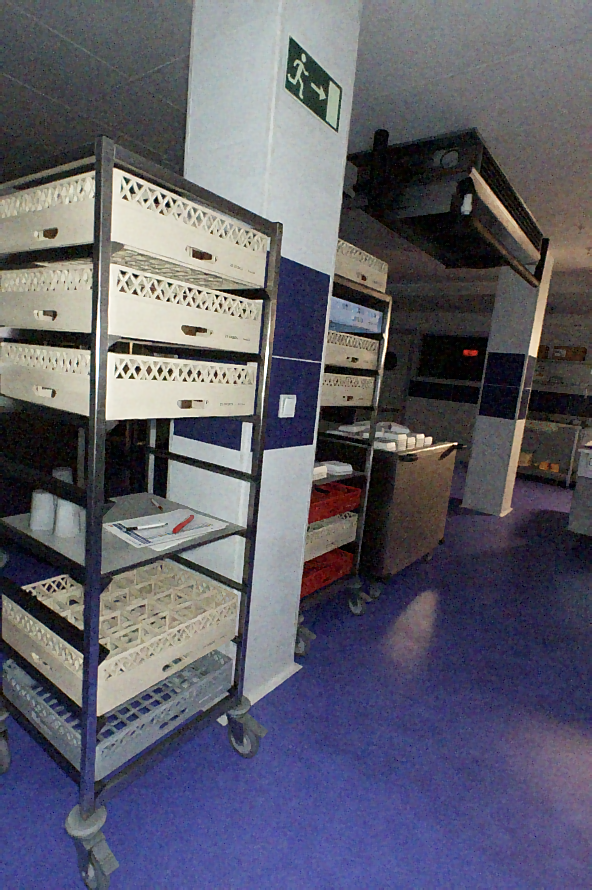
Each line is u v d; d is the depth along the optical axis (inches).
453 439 325.87
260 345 61.56
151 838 50.87
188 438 69.52
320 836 52.91
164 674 50.91
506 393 189.29
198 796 56.30
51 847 48.97
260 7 56.08
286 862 49.77
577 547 163.09
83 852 44.30
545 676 86.95
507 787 61.87
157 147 123.82
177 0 72.12
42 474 47.88
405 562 114.18
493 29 71.70
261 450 56.57
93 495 39.53
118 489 178.28
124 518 57.06
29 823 51.19
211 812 54.46
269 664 76.52
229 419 64.19
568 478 261.80
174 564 73.68
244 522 65.26
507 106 90.85
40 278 44.01
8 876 45.93
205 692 57.09
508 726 73.10
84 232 39.32
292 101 58.42
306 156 62.22
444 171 104.35
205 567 69.38
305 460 74.48
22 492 105.40
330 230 69.18
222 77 60.43
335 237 70.29
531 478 284.74
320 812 55.79
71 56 88.62
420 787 60.57
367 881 48.68
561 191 126.42
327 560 104.83
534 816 58.03
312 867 49.53
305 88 59.65
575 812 59.15
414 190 104.52
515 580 129.53
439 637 96.72
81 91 100.38
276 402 66.22
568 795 61.56
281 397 66.26
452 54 78.01
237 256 48.93
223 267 47.64
